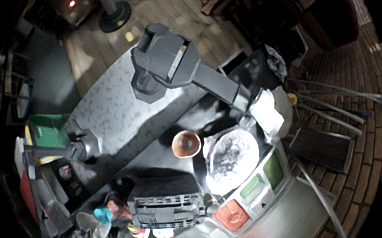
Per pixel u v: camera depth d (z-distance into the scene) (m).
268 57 0.615
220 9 1.400
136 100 0.615
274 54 0.564
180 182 0.446
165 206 0.352
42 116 0.479
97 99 0.578
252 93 0.262
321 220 0.217
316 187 0.343
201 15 1.465
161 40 0.217
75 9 0.822
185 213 0.356
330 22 0.393
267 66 0.610
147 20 1.353
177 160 0.526
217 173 0.449
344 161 0.285
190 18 1.440
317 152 0.527
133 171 0.495
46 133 0.476
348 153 0.279
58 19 0.867
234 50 1.522
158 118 0.632
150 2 1.358
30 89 0.929
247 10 1.306
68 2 0.639
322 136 0.556
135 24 1.328
